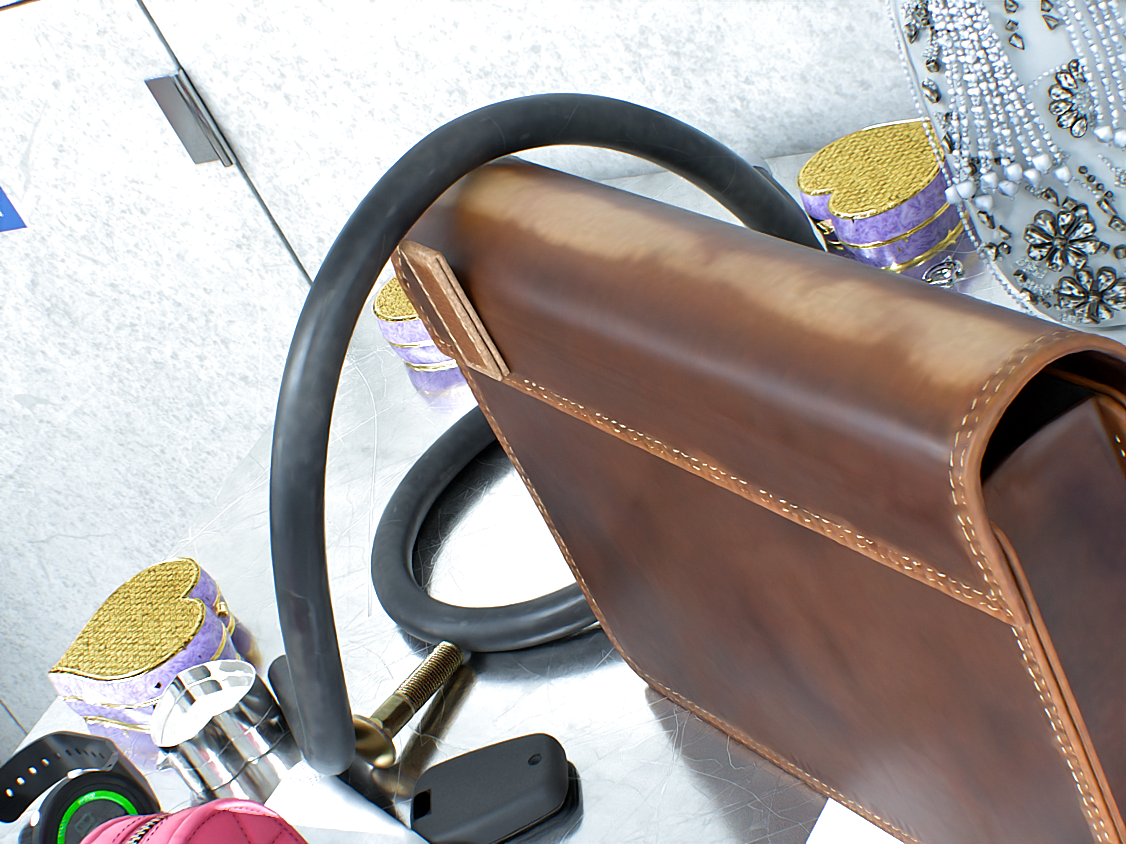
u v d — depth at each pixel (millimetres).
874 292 521
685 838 699
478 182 668
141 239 1300
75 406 1453
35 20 1212
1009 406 536
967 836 604
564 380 628
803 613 595
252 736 832
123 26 1182
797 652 615
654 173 1078
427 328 701
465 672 821
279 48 1139
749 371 533
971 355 482
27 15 1212
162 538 1511
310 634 668
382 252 650
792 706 650
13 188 1325
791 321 529
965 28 722
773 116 1020
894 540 512
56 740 866
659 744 740
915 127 929
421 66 1101
